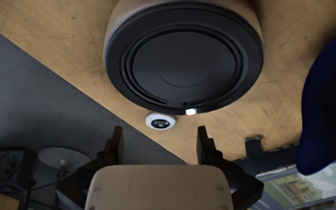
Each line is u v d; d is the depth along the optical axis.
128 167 0.217
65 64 0.254
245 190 0.216
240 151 0.391
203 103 0.245
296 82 0.272
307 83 0.236
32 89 1.532
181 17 0.172
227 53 0.198
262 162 0.386
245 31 0.180
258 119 0.326
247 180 0.227
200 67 0.210
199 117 0.323
